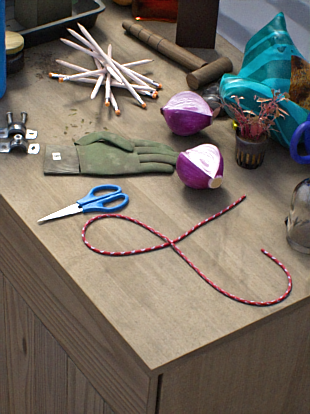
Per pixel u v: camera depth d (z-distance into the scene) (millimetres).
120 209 1618
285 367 1588
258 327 1472
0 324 1834
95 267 1521
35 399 1810
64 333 1603
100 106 1815
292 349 1570
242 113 1650
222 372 1496
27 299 1687
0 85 1789
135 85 1837
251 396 1579
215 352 1457
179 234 1583
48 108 1803
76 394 1642
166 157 1702
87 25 1982
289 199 1657
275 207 1641
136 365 1427
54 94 1835
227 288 1504
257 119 1648
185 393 1472
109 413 1557
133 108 1816
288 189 1676
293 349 1572
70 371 1632
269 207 1640
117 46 1960
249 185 1678
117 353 1466
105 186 1648
